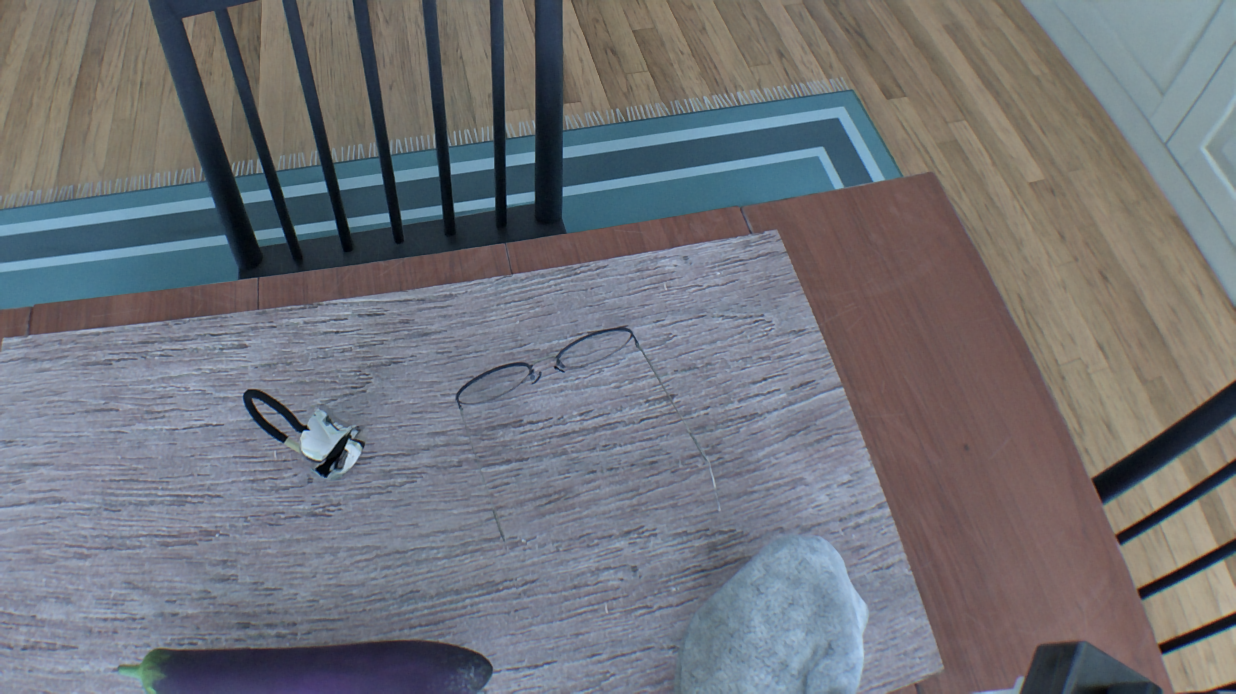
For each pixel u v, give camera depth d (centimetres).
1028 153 164.3
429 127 176.4
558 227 102.6
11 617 47.3
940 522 49.4
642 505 52.3
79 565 50.1
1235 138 131.0
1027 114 171.8
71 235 160.4
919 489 51.1
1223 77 132.5
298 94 184.4
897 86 179.0
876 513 50.4
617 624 47.2
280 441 54.5
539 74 89.0
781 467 53.3
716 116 174.4
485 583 49.5
